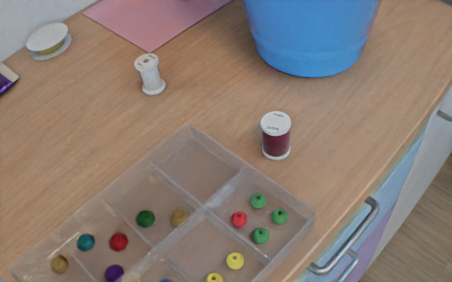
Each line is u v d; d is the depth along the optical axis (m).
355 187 0.410
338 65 0.494
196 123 0.488
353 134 0.453
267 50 0.505
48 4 0.644
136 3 0.670
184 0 0.657
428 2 0.602
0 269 0.390
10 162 0.482
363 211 0.598
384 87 0.493
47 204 0.437
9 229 0.421
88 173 0.459
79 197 0.439
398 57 0.525
